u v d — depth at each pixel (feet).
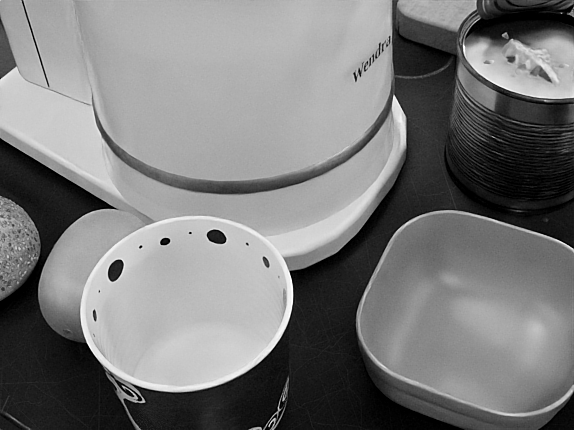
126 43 1.191
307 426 1.256
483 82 1.348
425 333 1.333
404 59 1.824
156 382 1.282
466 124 1.456
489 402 1.245
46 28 1.547
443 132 1.665
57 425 1.275
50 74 1.646
